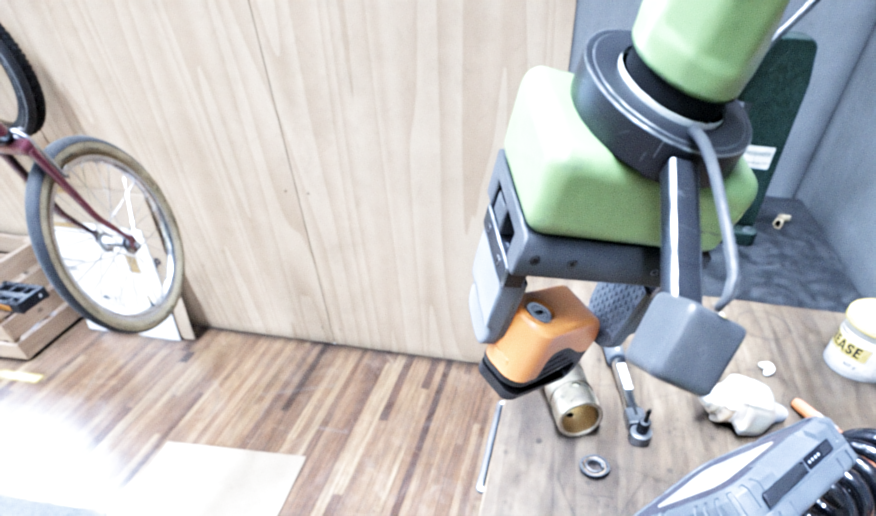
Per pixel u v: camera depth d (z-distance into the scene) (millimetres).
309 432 1835
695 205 161
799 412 634
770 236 1222
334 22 1340
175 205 1811
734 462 415
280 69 1441
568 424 598
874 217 1078
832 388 677
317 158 1611
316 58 1407
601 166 170
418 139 1523
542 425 604
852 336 665
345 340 2163
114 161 1308
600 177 172
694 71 153
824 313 804
